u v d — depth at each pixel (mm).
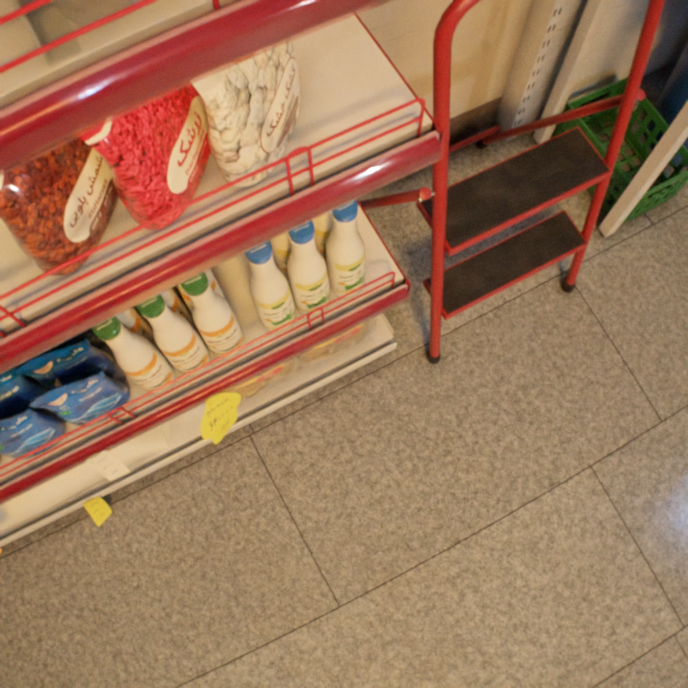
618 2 1410
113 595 1463
